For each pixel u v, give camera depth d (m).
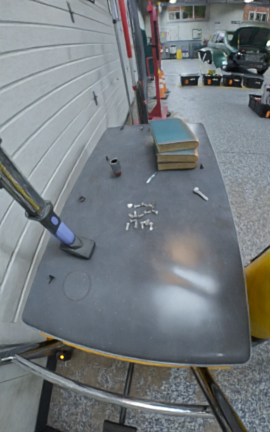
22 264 0.489
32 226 0.554
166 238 0.415
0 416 0.286
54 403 0.498
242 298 0.299
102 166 0.640
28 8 0.360
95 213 0.498
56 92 0.639
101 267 0.390
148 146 0.682
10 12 0.304
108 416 0.464
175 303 0.318
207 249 0.380
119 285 0.358
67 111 0.753
